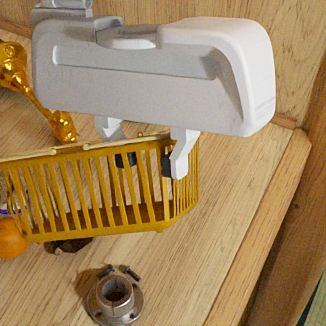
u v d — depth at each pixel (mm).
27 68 885
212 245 719
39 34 471
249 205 751
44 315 668
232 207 749
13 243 670
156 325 661
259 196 759
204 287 688
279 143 807
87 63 460
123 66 442
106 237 724
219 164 787
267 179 774
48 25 463
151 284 689
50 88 487
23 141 807
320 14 670
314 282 1086
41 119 830
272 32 718
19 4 883
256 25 409
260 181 772
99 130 486
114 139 489
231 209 748
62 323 662
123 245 718
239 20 411
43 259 707
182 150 450
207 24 402
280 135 815
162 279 693
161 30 400
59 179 772
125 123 826
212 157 793
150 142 469
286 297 1166
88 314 668
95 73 456
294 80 761
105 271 691
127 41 414
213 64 402
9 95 855
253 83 391
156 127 822
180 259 708
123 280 657
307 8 671
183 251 714
